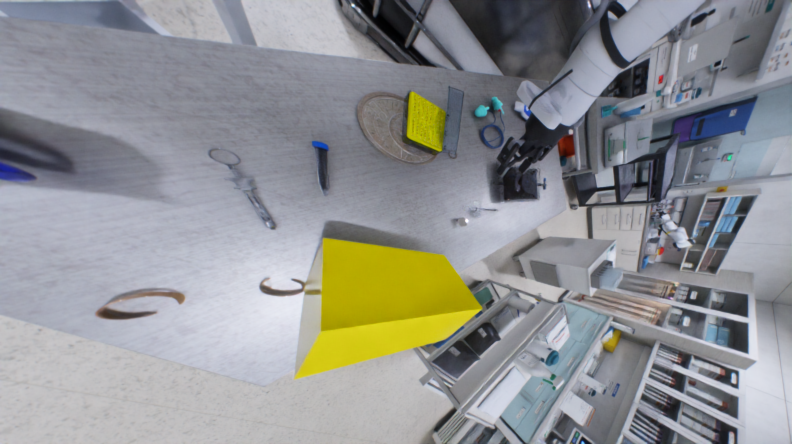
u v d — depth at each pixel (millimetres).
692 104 2052
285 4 772
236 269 318
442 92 463
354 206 403
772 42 1483
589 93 259
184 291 290
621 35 201
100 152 227
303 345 241
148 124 241
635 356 2623
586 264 1570
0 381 600
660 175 1821
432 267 408
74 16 450
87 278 240
